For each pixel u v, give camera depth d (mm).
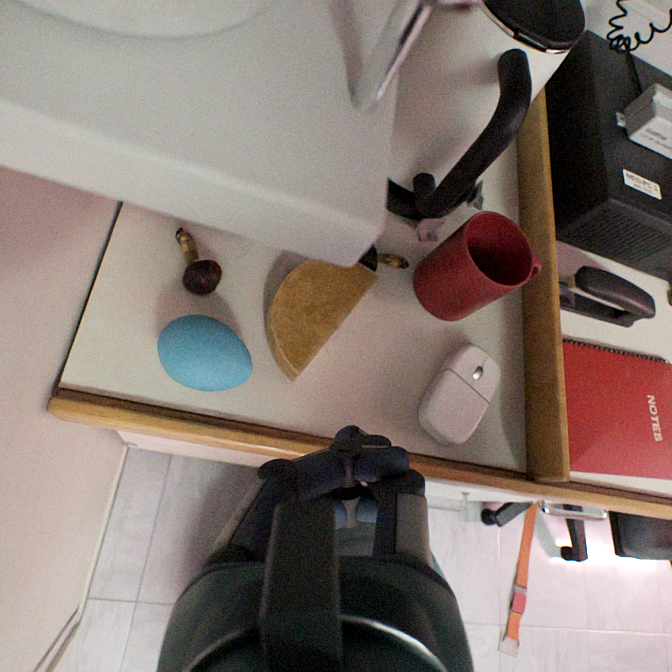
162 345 349
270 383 415
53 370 348
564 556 1304
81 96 75
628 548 857
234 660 92
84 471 588
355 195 89
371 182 91
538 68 377
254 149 84
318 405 425
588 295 551
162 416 362
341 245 94
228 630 94
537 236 553
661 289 661
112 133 75
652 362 587
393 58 84
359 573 111
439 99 412
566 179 594
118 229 411
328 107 93
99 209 364
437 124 430
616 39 610
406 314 491
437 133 437
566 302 569
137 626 921
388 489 167
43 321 299
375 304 481
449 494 1066
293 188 84
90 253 370
